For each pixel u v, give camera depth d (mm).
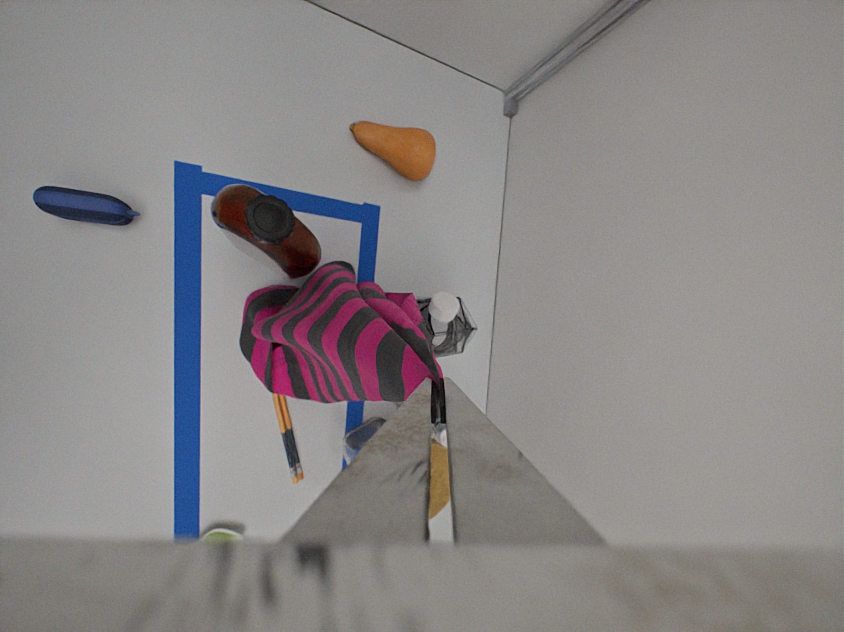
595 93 408
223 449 402
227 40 367
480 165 534
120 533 363
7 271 307
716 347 289
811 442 237
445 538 570
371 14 413
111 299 342
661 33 340
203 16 356
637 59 362
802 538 240
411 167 425
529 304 498
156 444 371
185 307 371
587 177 414
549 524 52
